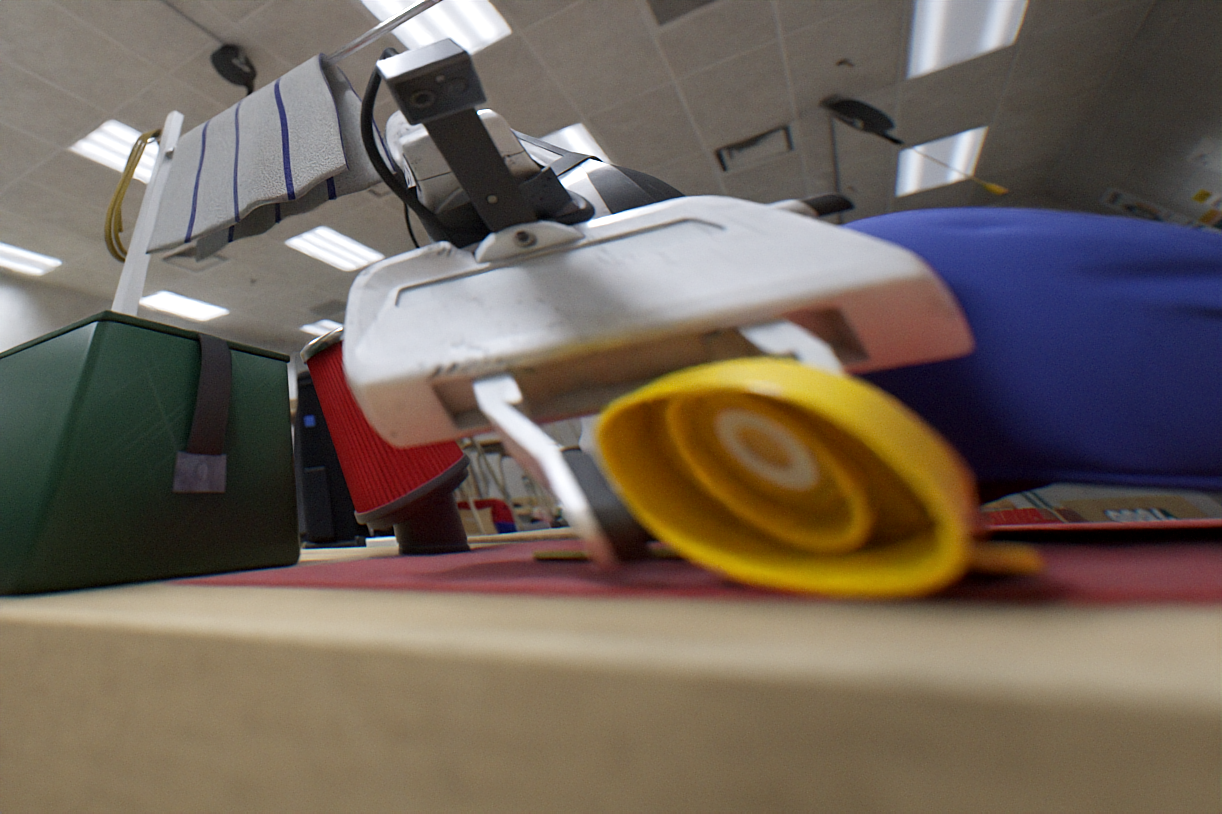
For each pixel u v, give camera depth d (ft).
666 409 0.360
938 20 8.238
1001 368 0.459
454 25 7.878
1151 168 10.266
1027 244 0.498
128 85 8.614
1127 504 9.635
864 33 8.405
